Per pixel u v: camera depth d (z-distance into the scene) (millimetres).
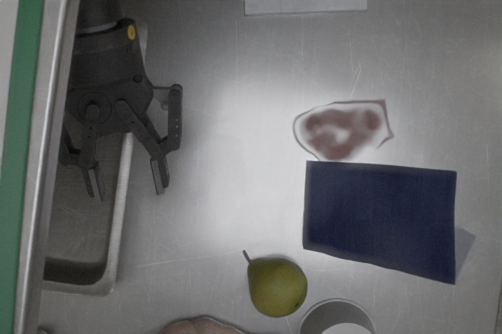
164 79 867
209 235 867
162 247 867
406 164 867
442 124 867
